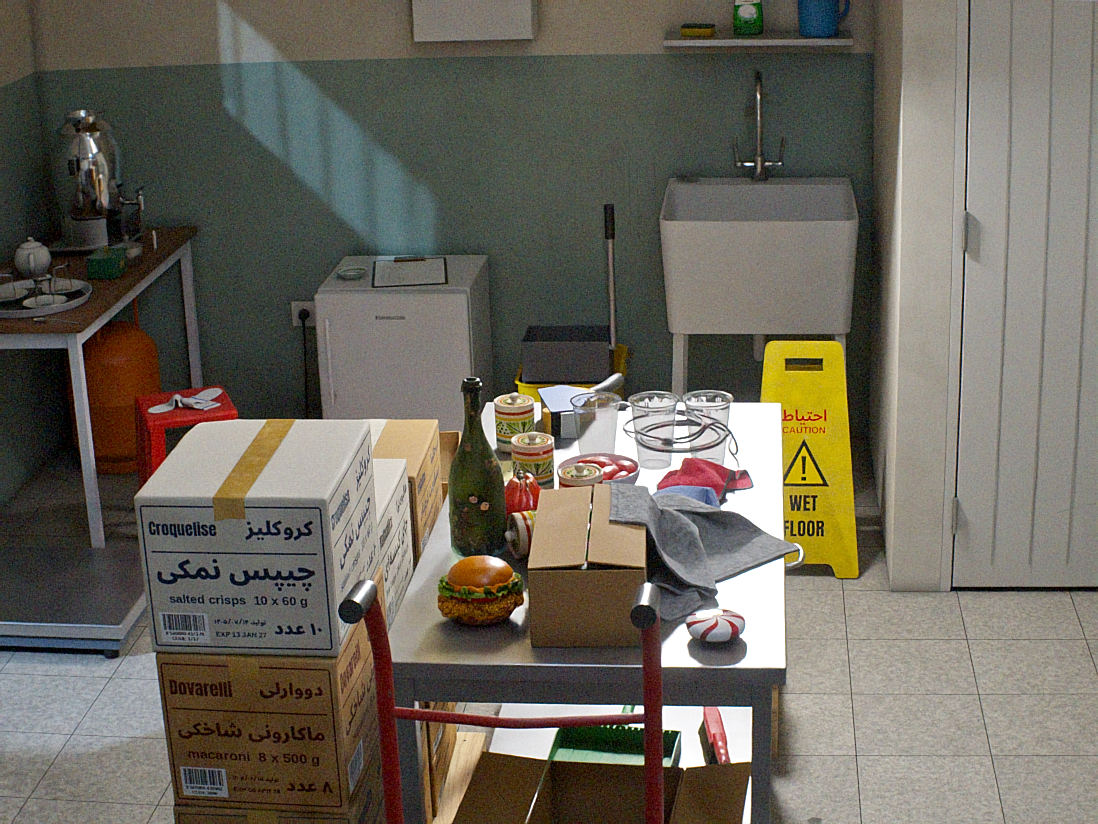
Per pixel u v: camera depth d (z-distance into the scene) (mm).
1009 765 4129
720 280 5445
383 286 5731
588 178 5991
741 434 3720
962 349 4798
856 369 6108
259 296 6225
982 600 4955
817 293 5432
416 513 3612
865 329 6062
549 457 3427
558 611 2833
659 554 2979
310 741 2922
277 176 6087
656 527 3038
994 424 4852
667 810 3384
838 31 5737
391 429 3842
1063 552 4946
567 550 2862
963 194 4667
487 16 5705
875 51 5679
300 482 2868
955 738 4258
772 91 5845
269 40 5944
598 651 2836
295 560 2835
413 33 5894
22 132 5940
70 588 4942
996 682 4510
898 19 4683
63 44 6010
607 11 5814
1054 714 4342
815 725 4347
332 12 5896
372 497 3146
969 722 4327
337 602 2874
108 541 5519
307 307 6211
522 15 5694
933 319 4778
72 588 4942
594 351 5692
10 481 5876
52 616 4776
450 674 2820
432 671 2822
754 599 2992
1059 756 4155
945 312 4769
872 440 5946
